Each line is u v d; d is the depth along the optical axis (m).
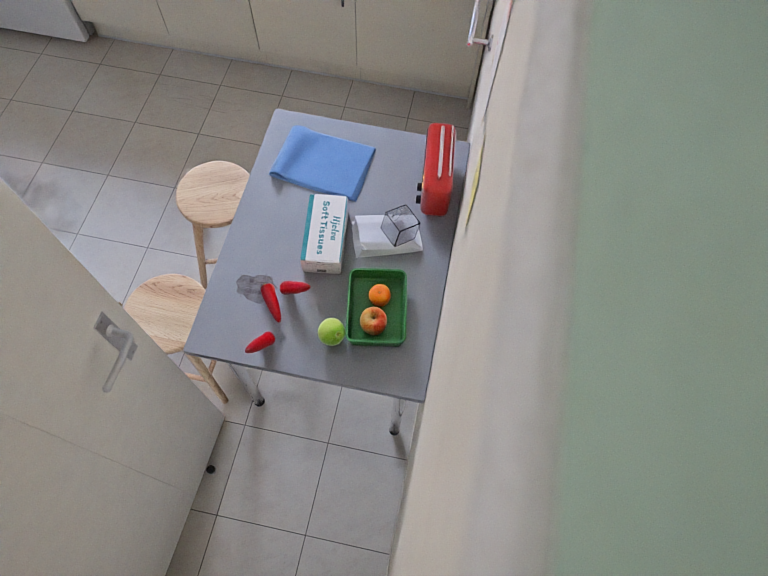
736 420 0.098
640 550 0.125
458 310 0.904
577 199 0.246
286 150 1.874
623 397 0.151
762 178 0.105
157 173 2.745
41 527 1.200
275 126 1.953
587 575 0.152
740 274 0.106
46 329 1.069
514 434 0.214
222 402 2.258
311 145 1.910
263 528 2.073
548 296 0.231
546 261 0.240
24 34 3.126
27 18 2.981
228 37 2.872
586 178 0.238
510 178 0.526
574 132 0.268
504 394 0.235
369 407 2.275
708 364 0.111
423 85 2.976
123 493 1.534
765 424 0.090
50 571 1.272
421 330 1.639
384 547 2.055
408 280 1.708
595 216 0.213
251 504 2.107
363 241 1.708
